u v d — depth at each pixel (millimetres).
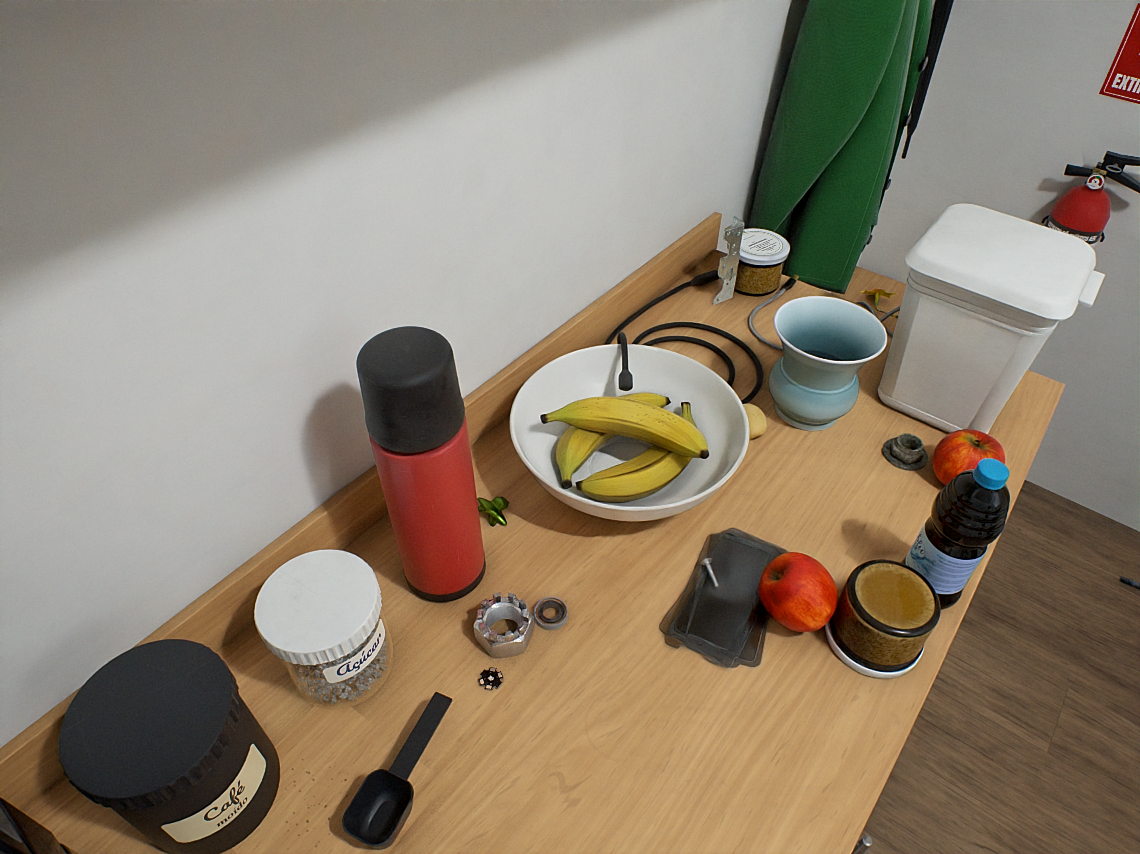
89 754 449
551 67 682
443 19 561
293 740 589
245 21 444
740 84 993
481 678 627
